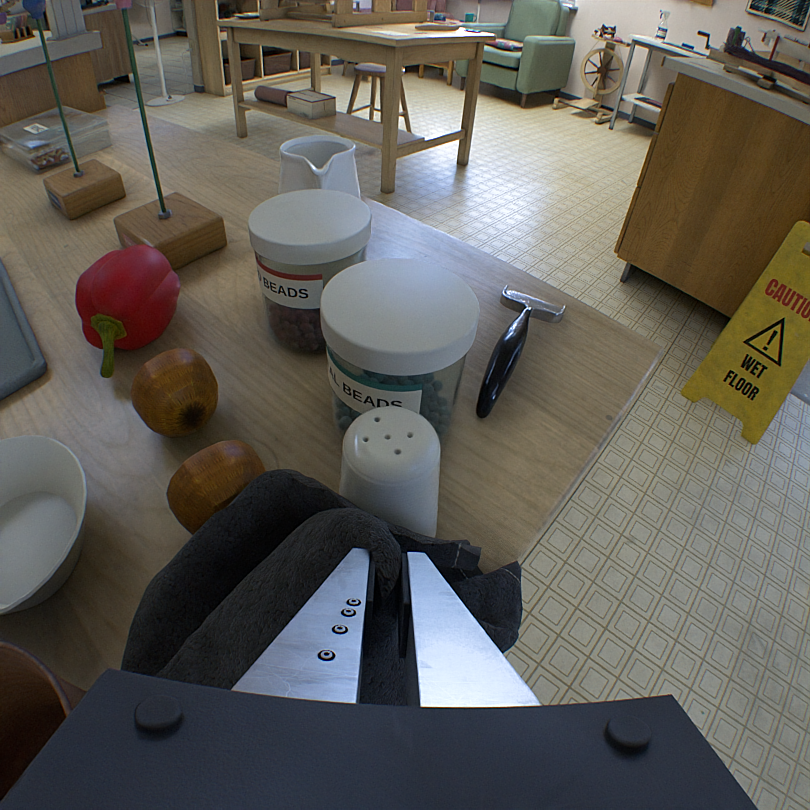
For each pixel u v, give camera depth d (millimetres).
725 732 790
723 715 814
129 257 311
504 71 3520
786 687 844
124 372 335
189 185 559
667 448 1296
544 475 303
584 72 3716
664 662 896
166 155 634
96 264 318
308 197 332
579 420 336
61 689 118
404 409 225
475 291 431
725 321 1768
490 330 395
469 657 101
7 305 375
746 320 1246
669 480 1221
